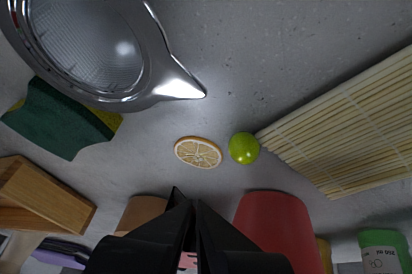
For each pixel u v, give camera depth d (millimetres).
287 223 225
